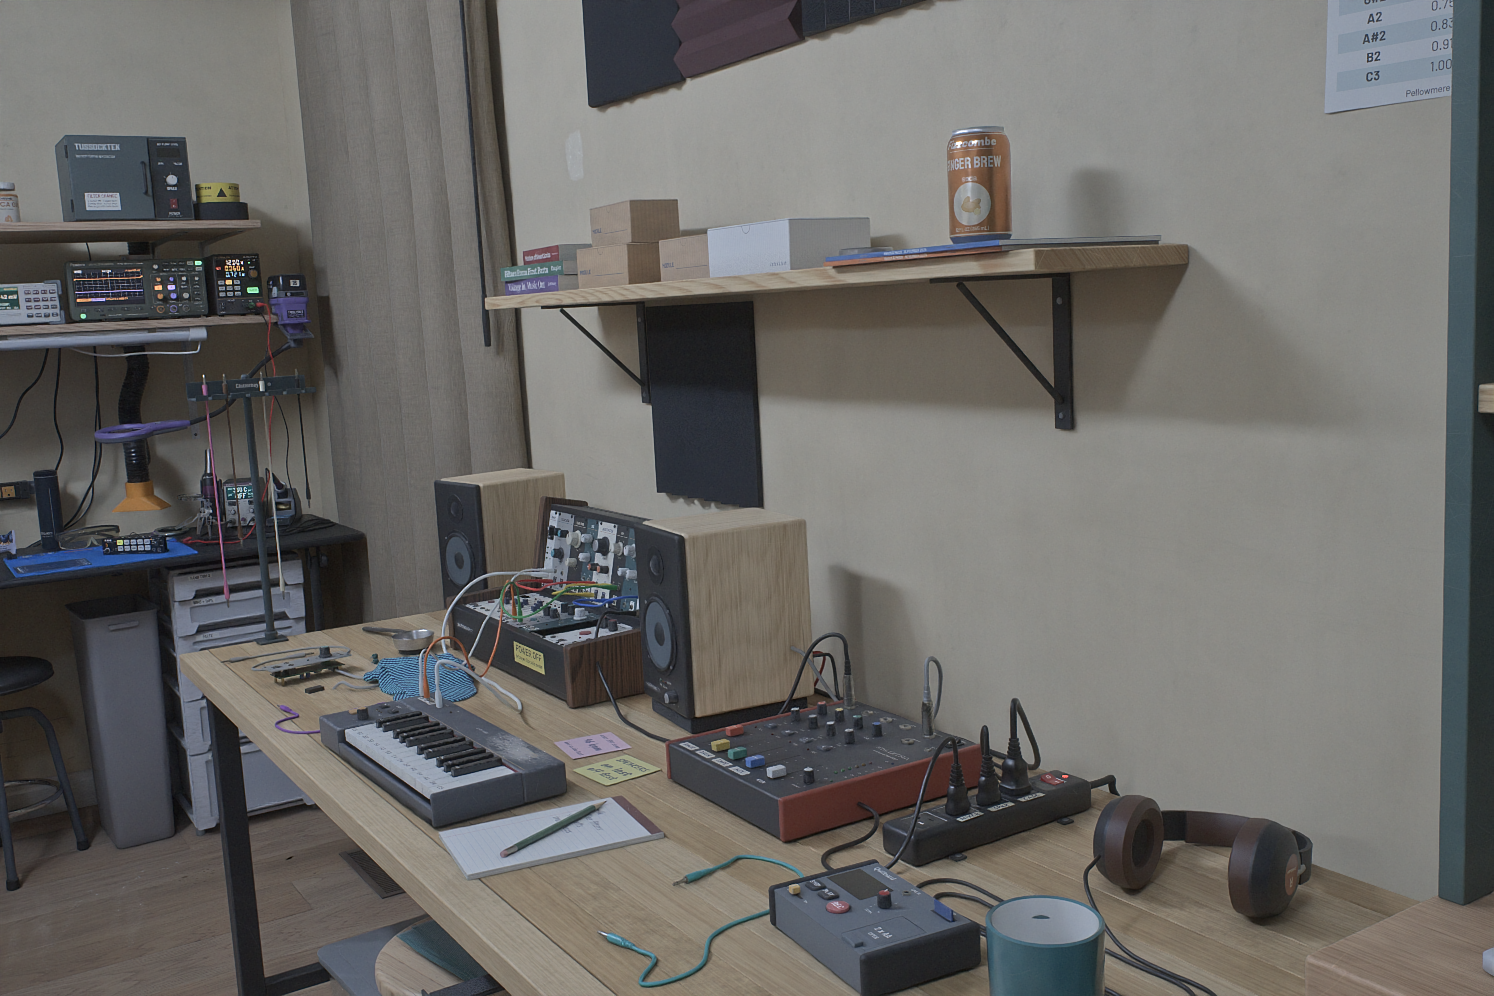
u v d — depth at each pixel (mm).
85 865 3393
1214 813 1314
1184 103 1342
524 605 2227
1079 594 1537
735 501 2103
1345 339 1226
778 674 1783
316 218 3703
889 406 1783
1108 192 1435
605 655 1904
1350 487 1239
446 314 2882
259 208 3945
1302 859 1180
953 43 1604
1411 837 1229
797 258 1660
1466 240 847
